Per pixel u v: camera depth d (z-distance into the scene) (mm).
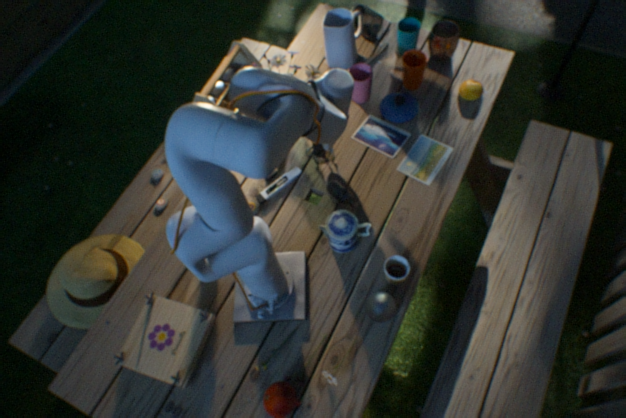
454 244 1963
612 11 2528
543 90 2293
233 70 1878
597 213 1968
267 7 2818
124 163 2346
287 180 1325
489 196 1783
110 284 1478
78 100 2593
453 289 1871
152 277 1235
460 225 2003
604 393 1431
